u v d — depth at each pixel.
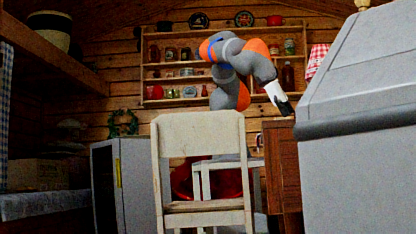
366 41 0.754
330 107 0.677
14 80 2.916
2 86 1.988
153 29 4.095
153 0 3.845
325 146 0.680
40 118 3.725
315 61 2.081
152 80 3.882
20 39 2.177
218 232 2.341
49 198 2.411
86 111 3.856
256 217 2.452
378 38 0.739
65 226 2.659
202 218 1.805
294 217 1.607
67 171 3.089
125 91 3.963
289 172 1.556
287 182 1.550
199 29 4.103
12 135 3.165
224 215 1.826
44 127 3.741
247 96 2.581
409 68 0.625
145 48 4.005
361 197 0.636
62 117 3.795
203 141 1.850
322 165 0.681
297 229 1.607
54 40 2.797
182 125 1.833
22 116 3.360
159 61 4.061
